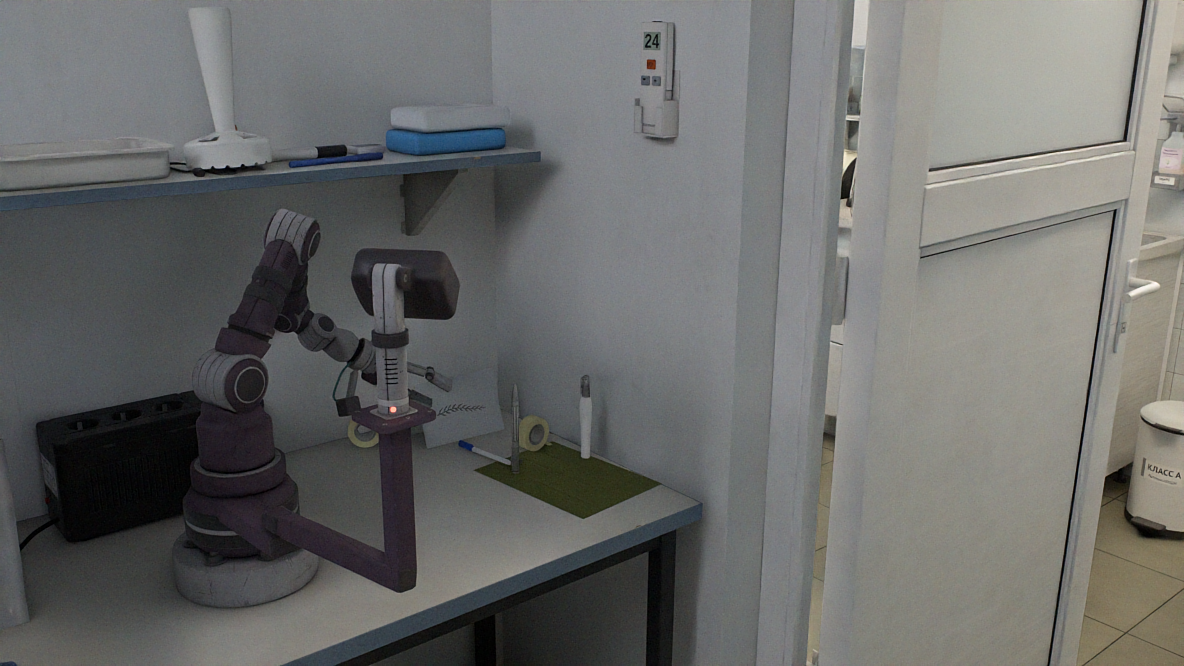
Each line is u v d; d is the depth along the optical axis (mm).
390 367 980
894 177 1439
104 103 1414
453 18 1723
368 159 1510
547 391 1832
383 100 1675
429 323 1823
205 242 1542
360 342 1459
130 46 1419
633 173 1567
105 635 1187
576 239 1698
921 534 1749
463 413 1761
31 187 1228
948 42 1492
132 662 1138
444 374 1867
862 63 4296
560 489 1569
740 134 1394
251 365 1234
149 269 1499
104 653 1154
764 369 1522
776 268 1490
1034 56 1665
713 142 1434
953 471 1777
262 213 1588
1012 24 1599
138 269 1490
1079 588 2244
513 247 1835
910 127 1439
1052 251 1851
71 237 1424
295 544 1134
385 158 1542
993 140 1635
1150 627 2796
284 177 1388
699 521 1589
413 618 1236
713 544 1574
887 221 1451
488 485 1582
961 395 1739
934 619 1849
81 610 1237
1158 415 3263
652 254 1566
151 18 1428
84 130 1405
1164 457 3247
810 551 1600
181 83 1472
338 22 1599
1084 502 2159
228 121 1394
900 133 1426
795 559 1562
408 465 1018
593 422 1747
